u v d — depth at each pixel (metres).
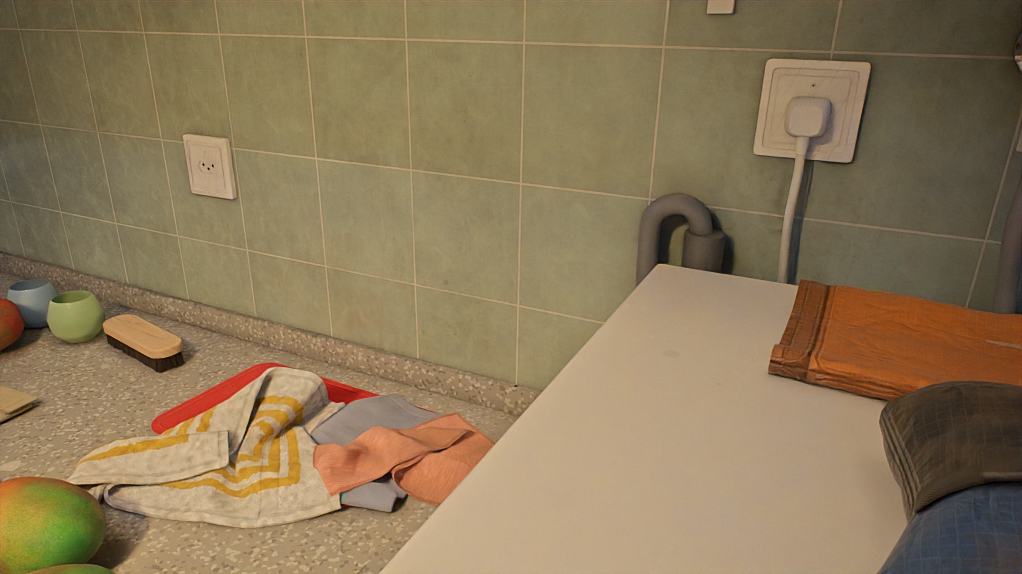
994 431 0.299
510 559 0.306
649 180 0.715
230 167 0.976
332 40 0.834
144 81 1.004
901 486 0.326
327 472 0.720
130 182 1.094
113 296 1.205
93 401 0.904
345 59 0.834
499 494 0.348
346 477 0.728
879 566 0.305
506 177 0.789
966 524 0.251
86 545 0.597
